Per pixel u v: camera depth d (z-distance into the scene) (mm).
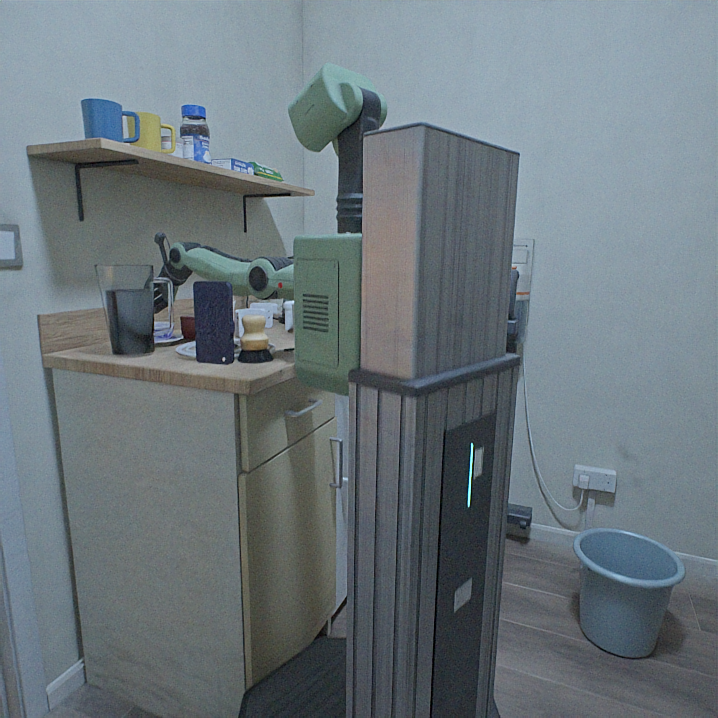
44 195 1153
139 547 1176
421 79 1930
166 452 1087
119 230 1348
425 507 648
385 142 592
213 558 1090
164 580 1163
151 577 1179
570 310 1873
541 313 1915
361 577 707
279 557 1175
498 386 744
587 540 1605
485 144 651
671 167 1675
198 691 1187
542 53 1759
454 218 626
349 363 720
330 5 2013
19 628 1180
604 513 1957
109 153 1080
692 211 1674
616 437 1891
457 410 670
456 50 1864
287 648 1253
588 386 1897
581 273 1837
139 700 1281
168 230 1506
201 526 1086
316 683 1054
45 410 1203
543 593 1738
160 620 1194
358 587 714
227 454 1022
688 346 1748
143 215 1416
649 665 1437
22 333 1136
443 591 710
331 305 726
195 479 1069
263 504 1090
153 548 1158
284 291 1074
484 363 717
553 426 1972
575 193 1798
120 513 1180
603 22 1675
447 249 625
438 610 708
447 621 732
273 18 1887
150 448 1104
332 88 722
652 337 1786
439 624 716
